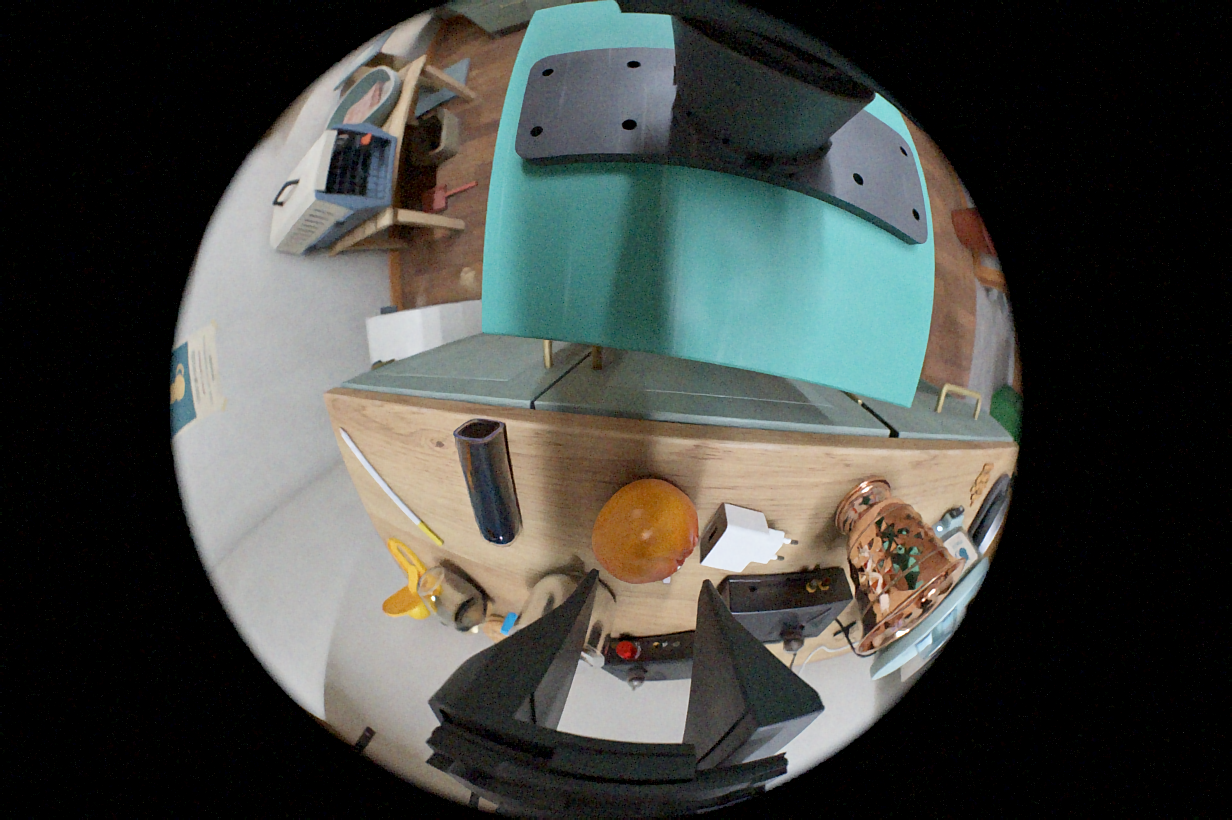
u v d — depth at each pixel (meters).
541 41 0.068
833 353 0.102
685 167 0.091
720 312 0.111
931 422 0.164
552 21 0.058
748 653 0.056
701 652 0.077
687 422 0.204
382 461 0.275
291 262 0.533
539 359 0.357
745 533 0.162
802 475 0.166
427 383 0.279
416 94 0.673
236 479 0.375
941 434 0.140
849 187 0.065
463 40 0.506
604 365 0.327
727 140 0.069
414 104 0.706
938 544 0.066
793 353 0.108
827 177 0.068
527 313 0.131
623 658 0.257
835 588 0.162
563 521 0.229
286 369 0.607
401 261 1.054
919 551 0.073
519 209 0.114
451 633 0.378
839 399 0.226
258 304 0.442
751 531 0.162
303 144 0.319
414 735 0.154
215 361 0.292
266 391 0.527
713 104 0.052
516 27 0.459
